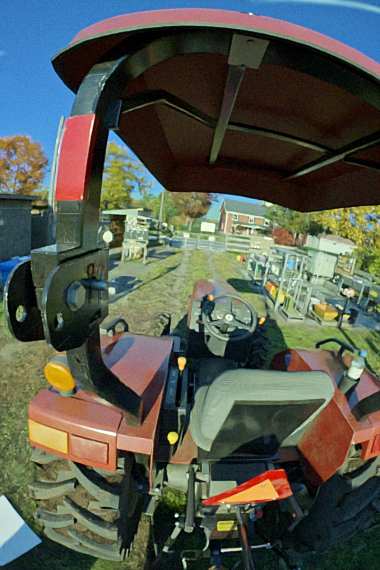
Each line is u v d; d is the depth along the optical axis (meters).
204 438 0.799
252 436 0.692
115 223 13.373
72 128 0.250
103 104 0.256
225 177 1.554
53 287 0.231
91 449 0.544
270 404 0.550
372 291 5.918
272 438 0.711
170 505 1.157
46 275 0.258
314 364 1.040
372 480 0.526
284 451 0.905
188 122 0.827
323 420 0.784
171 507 1.138
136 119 0.638
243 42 0.202
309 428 0.869
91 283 0.340
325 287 9.076
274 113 0.649
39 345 2.848
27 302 0.262
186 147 1.147
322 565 0.465
